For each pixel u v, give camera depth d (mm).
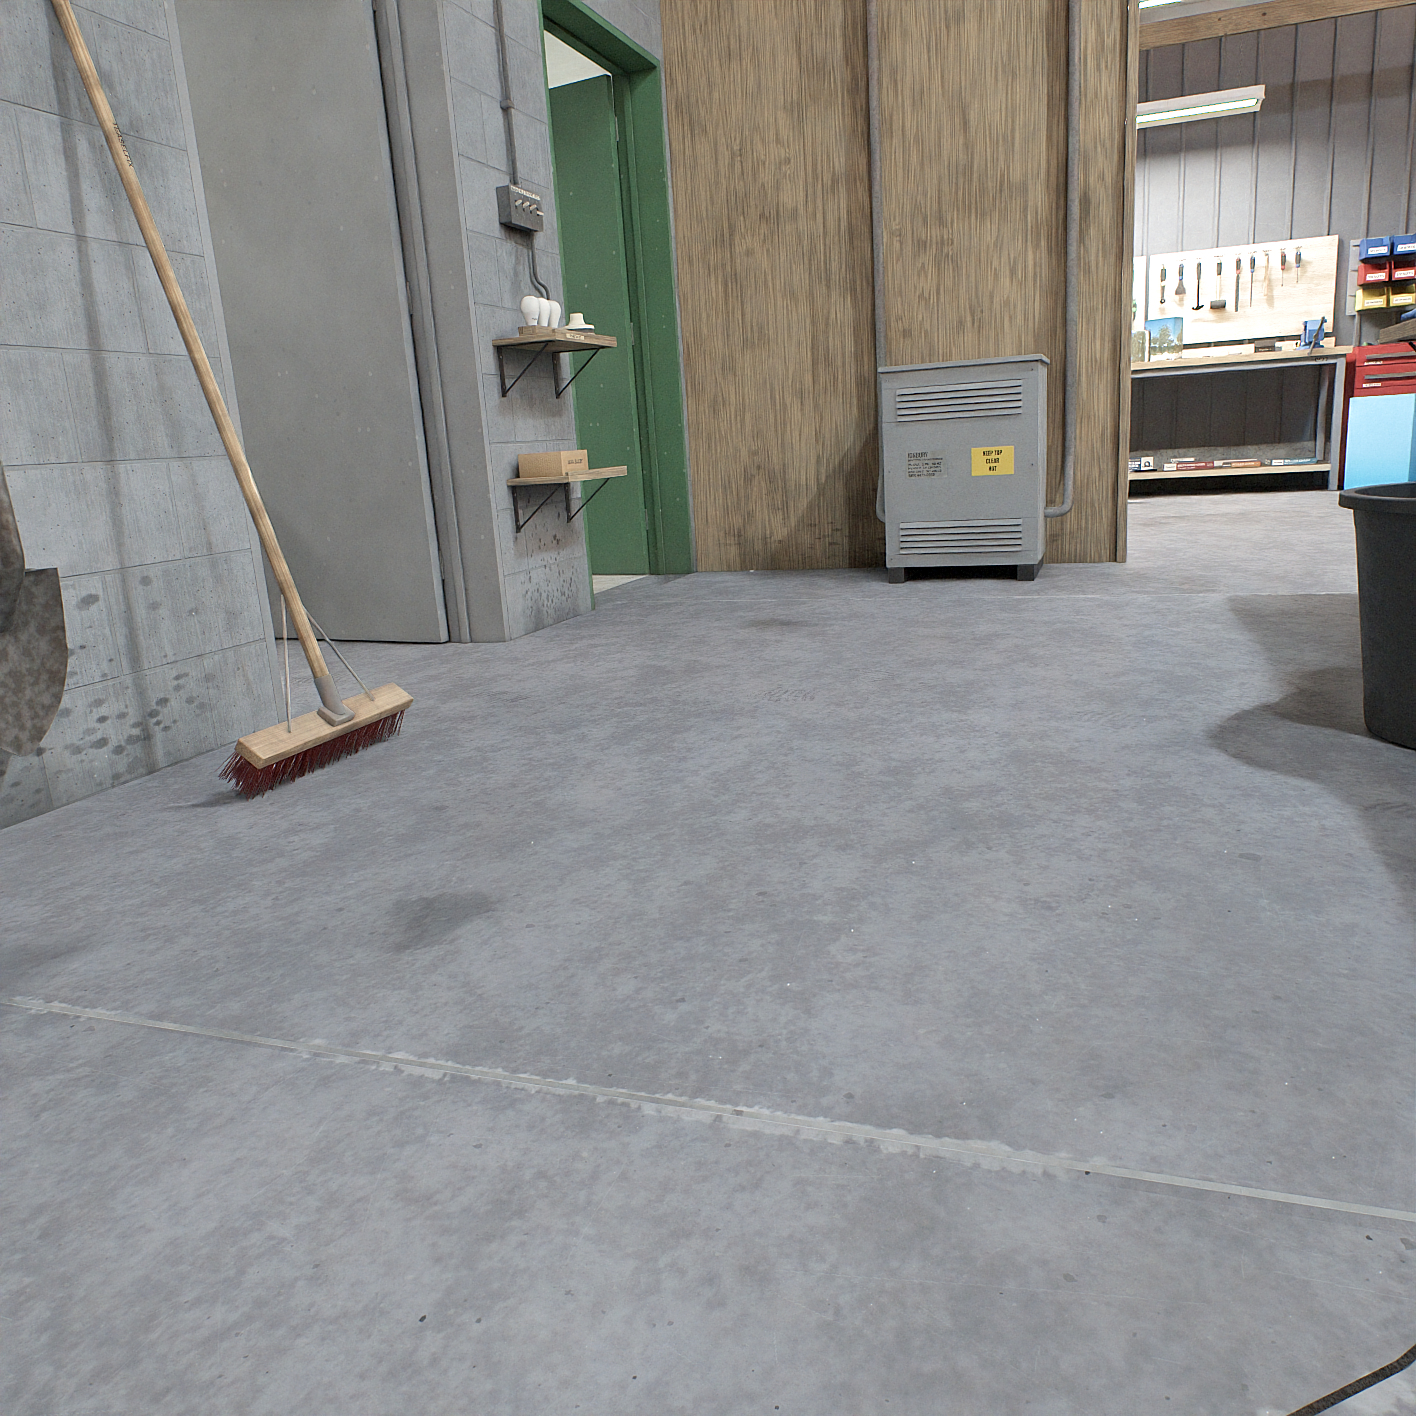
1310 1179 858
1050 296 4327
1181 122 7691
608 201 4712
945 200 4370
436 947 1362
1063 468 4462
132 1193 932
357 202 3296
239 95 3398
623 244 4762
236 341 3642
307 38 3238
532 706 2617
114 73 2126
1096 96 4112
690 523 5005
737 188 4626
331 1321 778
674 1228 849
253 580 2495
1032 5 4111
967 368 4022
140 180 2187
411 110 3202
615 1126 985
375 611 3650
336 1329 771
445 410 3399
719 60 4528
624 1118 996
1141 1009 1115
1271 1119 930
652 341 4835
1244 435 8027
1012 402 3998
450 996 1236
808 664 2887
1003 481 4075
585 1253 828
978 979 1197
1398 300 7310
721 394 4861
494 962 1312
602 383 4936
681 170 4686
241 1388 726
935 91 4289
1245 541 4879
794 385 4744
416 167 3239
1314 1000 1111
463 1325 767
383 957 1344
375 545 3582
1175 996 1135
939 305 4471
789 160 4530
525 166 3575
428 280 3310
